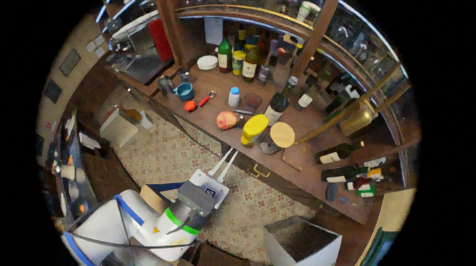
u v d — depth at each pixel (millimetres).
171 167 1389
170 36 461
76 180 405
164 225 184
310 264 336
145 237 147
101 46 813
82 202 350
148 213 194
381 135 253
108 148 1312
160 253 141
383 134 235
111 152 1293
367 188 315
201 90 642
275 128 397
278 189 1098
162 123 1587
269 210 1236
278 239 759
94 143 843
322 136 564
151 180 1320
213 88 647
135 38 322
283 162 516
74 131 582
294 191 754
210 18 420
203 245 979
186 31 446
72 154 484
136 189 1123
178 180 1340
